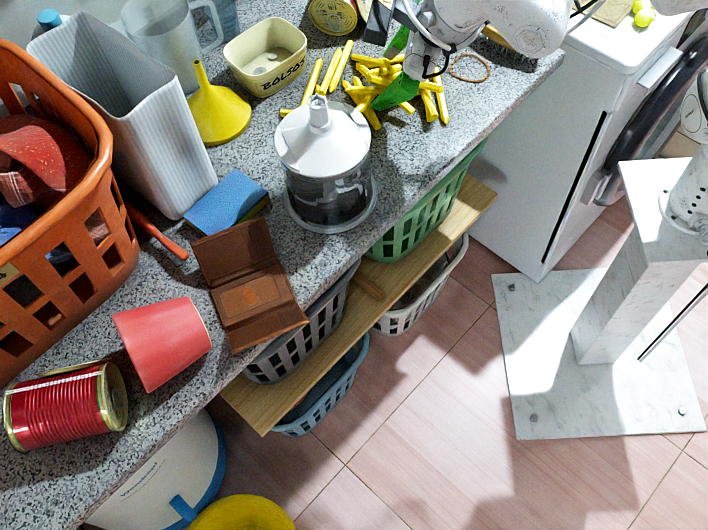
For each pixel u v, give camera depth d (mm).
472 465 1629
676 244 1120
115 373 830
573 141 1346
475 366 1754
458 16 795
